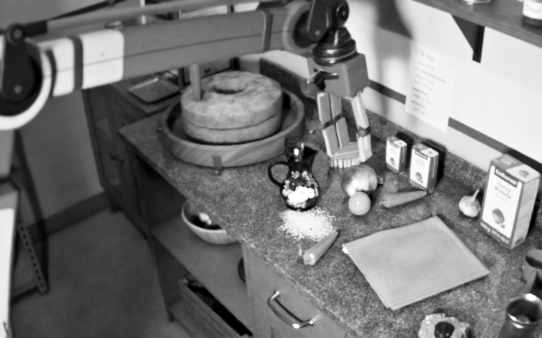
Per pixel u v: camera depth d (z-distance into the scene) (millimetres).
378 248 1448
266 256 1430
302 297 1436
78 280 2548
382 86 1774
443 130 1673
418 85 1668
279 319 1583
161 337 2334
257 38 1007
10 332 830
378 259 1419
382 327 1274
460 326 1231
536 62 1364
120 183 2577
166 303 2335
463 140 1636
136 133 1850
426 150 1601
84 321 2365
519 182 1379
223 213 1548
